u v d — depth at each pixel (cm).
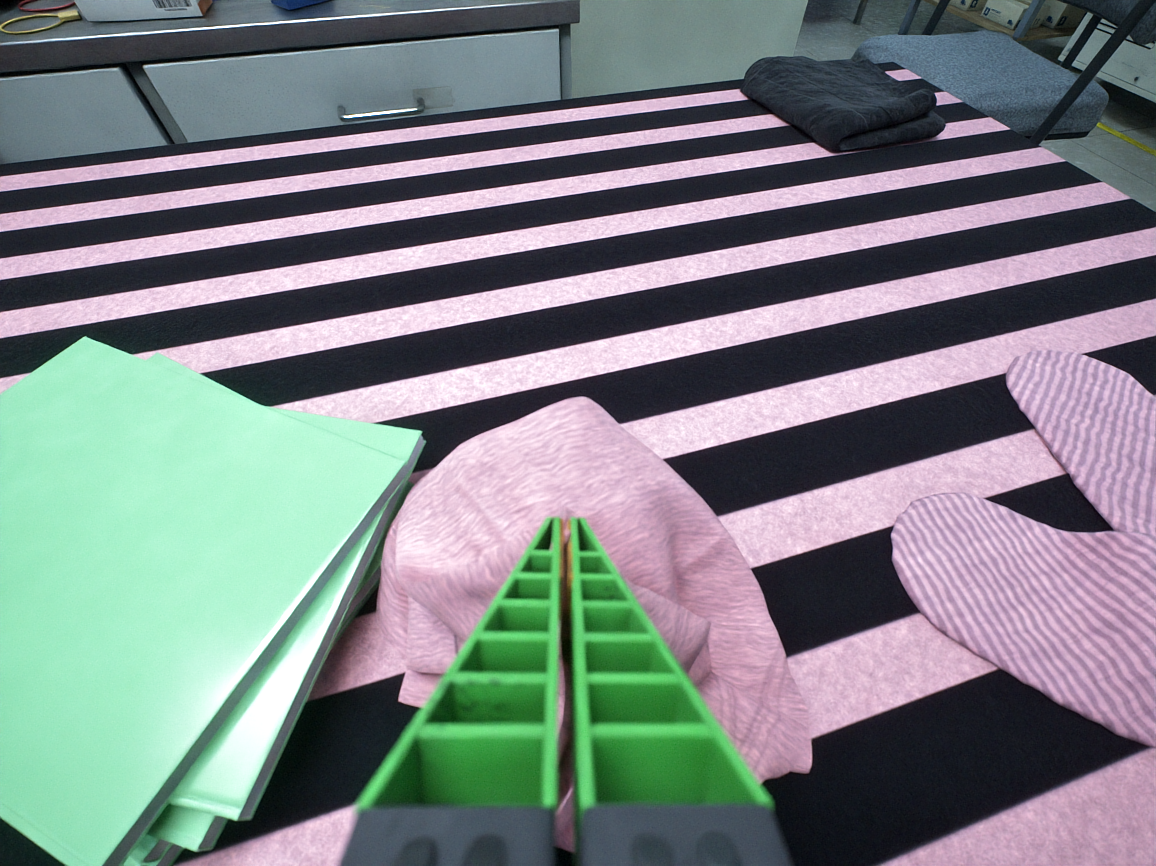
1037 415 32.1
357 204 47.2
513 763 7.5
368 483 24.2
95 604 20.7
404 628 23.8
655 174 50.8
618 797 7.9
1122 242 44.3
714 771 7.6
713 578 23.6
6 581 21.2
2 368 34.6
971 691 23.1
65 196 47.7
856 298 39.6
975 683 23.3
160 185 49.0
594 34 119.9
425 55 68.8
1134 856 19.7
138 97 64.1
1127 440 31.0
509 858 5.8
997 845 19.9
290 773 21.1
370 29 65.0
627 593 11.0
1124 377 34.1
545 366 35.0
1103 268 42.1
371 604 25.3
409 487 27.1
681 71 131.7
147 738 17.9
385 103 71.8
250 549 22.1
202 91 65.2
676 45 126.6
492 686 8.4
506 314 38.2
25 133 63.5
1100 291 40.3
